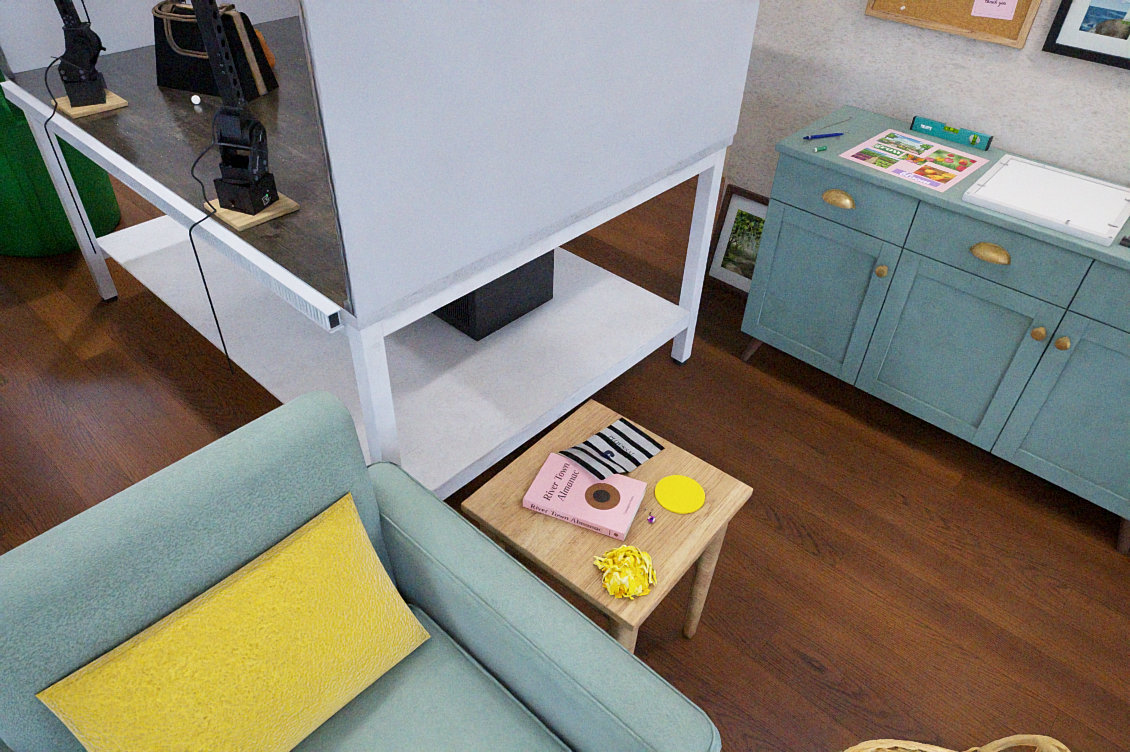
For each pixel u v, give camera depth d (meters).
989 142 2.227
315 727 1.209
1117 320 1.858
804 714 1.742
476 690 1.298
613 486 1.532
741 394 2.601
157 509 1.087
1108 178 2.126
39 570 0.999
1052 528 2.186
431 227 1.483
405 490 1.436
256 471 1.174
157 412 2.449
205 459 1.151
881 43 2.369
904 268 2.166
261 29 2.844
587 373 2.289
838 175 2.175
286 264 1.592
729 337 2.851
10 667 0.990
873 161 2.162
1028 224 1.896
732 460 2.358
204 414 2.448
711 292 3.083
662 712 1.121
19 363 2.616
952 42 2.236
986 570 2.066
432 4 1.258
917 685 1.804
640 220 3.534
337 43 1.165
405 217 1.423
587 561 1.417
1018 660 1.862
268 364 2.278
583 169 1.753
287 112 2.229
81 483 2.210
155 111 2.207
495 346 2.378
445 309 2.433
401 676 1.311
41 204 3.016
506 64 1.436
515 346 2.381
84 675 1.045
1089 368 1.959
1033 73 2.135
